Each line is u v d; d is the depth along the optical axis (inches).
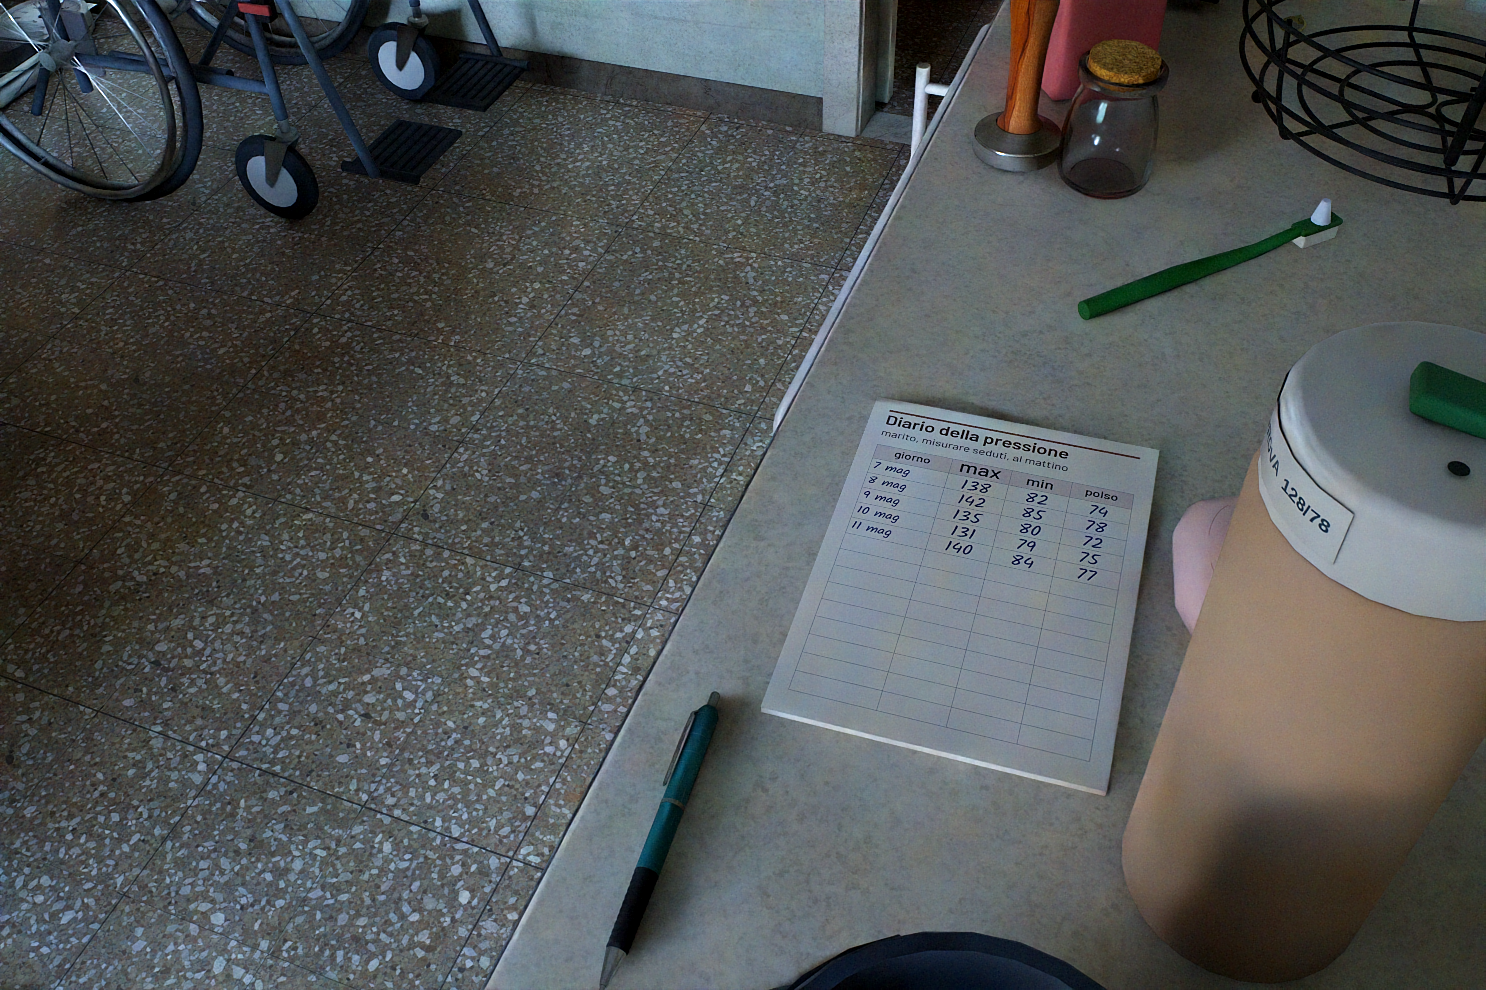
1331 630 13.97
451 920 58.47
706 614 24.41
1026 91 33.46
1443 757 15.01
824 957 19.76
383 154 93.41
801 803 21.61
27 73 111.65
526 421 81.09
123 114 109.05
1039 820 21.25
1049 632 23.70
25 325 89.44
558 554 73.43
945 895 20.40
